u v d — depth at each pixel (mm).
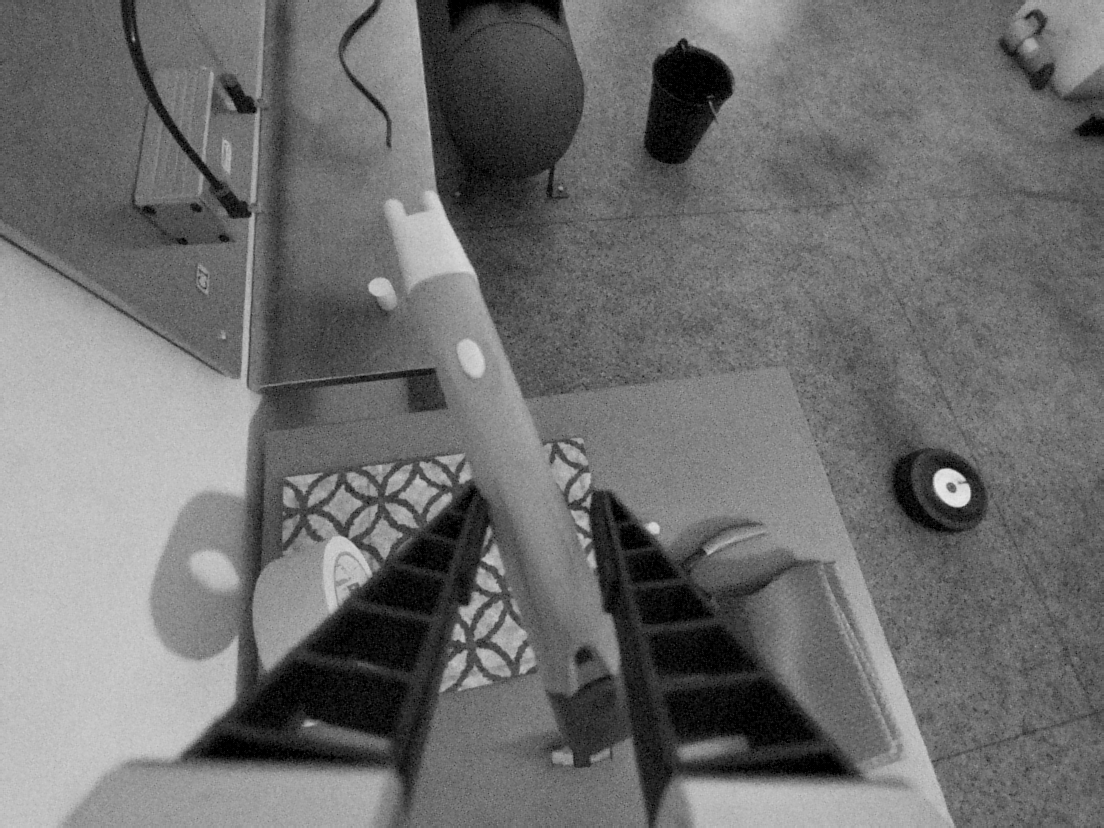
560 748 360
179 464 335
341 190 528
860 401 1438
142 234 304
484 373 105
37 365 240
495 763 358
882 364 1495
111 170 285
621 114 1759
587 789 359
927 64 2083
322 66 591
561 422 460
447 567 81
